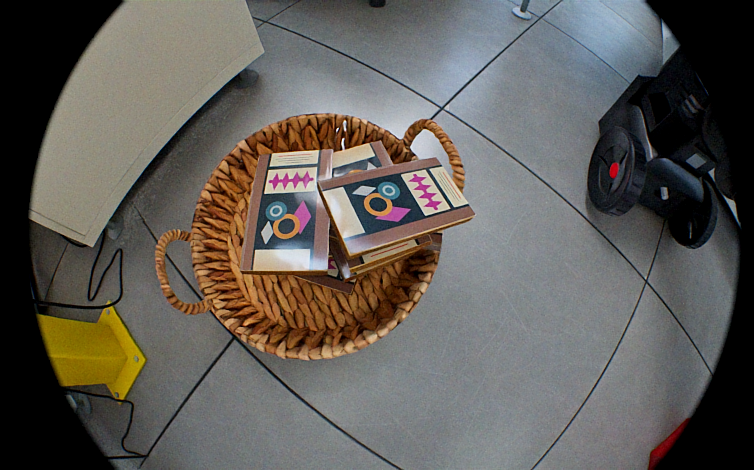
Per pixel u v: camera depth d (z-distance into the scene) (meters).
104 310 0.510
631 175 0.423
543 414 0.479
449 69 0.668
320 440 0.472
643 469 0.408
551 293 0.538
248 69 0.675
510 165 0.603
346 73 0.663
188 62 0.443
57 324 0.320
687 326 0.505
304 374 0.504
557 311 0.529
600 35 0.758
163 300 0.532
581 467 0.437
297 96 0.647
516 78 0.667
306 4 0.751
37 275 0.532
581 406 0.479
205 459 0.447
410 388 0.499
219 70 0.524
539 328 0.522
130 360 0.485
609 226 0.572
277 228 0.387
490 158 0.606
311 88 0.652
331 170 0.423
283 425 0.478
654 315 0.518
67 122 0.275
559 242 0.563
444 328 0.525
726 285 0.525
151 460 0.430
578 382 0.492
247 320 0.482
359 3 0.746
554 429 0.468
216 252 0.521
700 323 0.503
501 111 0.638
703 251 0.555
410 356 0.514
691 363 0.477
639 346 0.502
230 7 0.419
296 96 0.647
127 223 0.572
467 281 0.545
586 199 0.587
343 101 0.641
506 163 0.604
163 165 0.610
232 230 0.557
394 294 0.517
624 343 0.507
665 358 0.489
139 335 0.510
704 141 0.298
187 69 0.453
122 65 0.317
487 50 0.692
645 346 0.501
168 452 0.443
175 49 0.394
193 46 0.424
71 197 0.363
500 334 0.521
